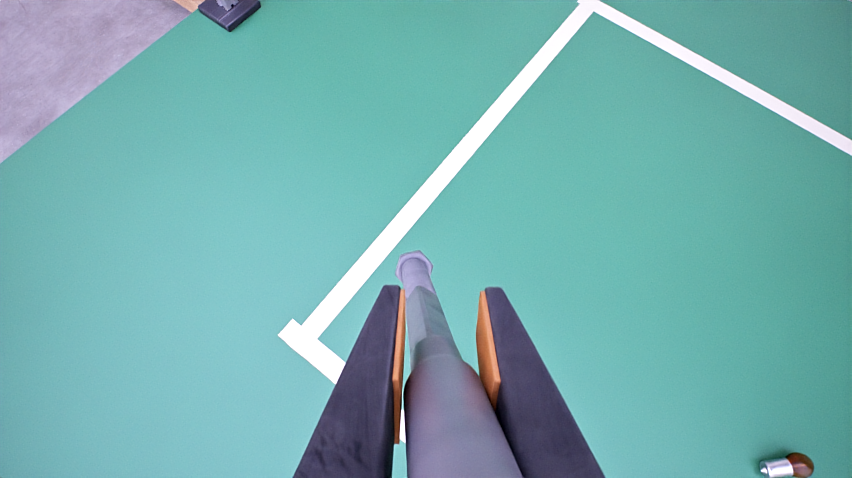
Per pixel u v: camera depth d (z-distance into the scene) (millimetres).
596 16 694
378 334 100
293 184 587
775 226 574
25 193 578
